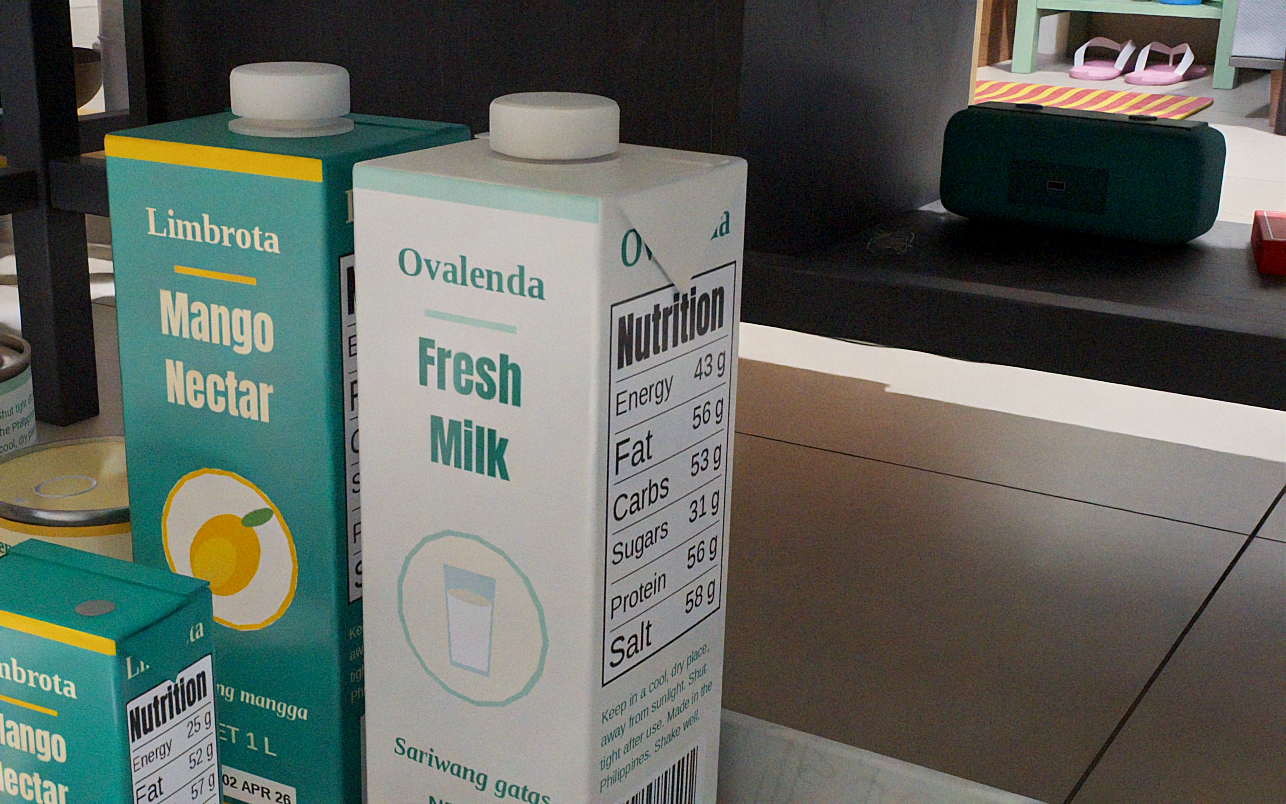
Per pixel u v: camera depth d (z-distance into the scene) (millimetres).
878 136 1027
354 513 463
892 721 727
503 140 417
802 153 939
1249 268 953
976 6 1129
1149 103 2617
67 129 1040
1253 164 2129
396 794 469
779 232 933
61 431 1074
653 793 458
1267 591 865
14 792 371
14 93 1025
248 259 446
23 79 1017
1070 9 2961
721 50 863
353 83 1005
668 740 459
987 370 1238
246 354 455
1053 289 898
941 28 1083
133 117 1093
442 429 426
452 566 435
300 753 486
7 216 1705
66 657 353
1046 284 909
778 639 802
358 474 462
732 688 754
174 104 1085
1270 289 906
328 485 454
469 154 434
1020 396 1178
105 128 1242
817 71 936
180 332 465
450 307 415
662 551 436
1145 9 2896
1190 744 712
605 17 904
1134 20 3269
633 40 899
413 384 427
